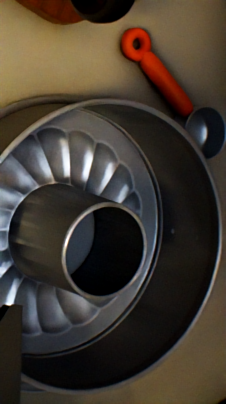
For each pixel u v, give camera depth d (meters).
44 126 0.518
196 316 0.495
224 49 0.598
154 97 0.572
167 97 0.559
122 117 0.513
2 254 0.513
